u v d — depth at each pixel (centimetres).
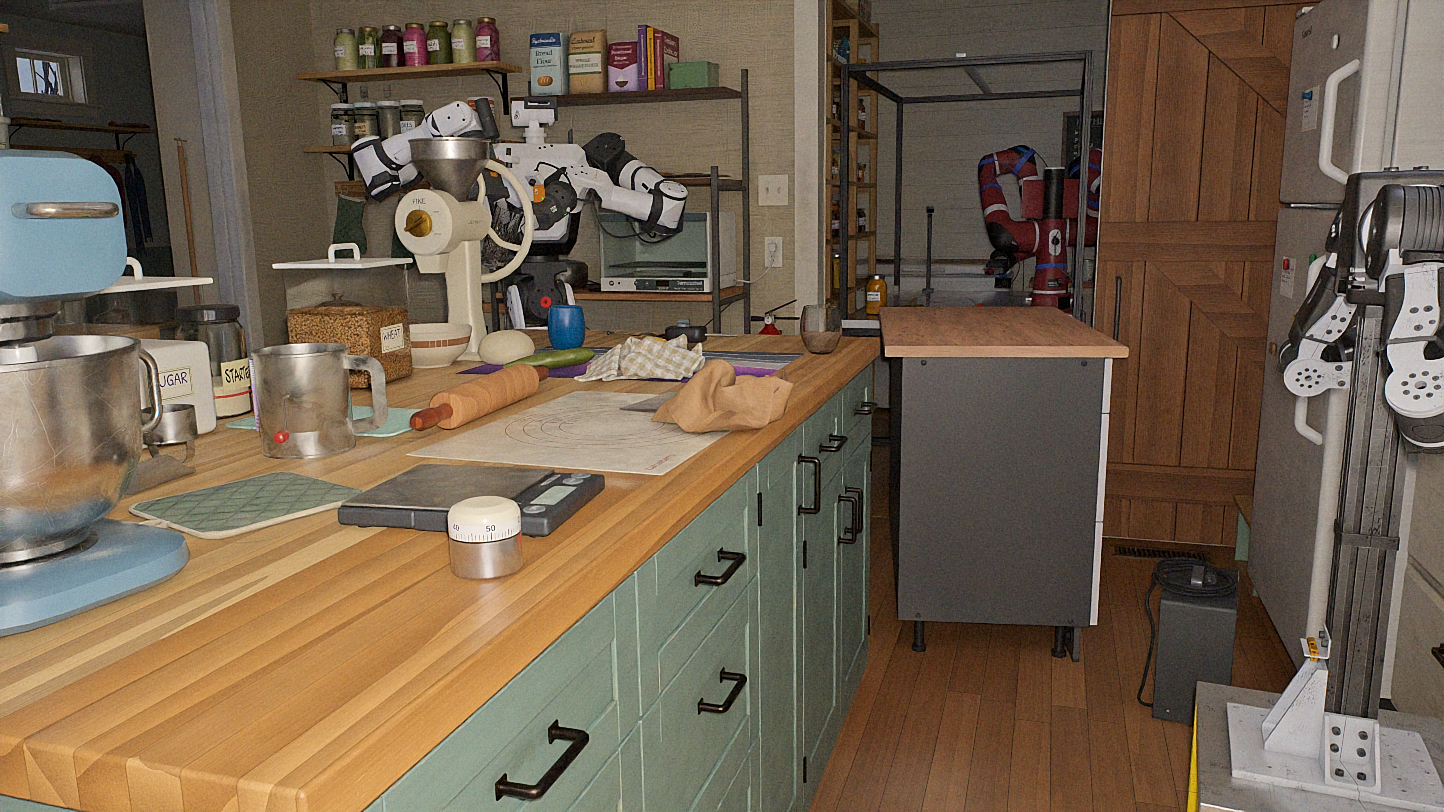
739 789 148.2
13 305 80.3
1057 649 279.2
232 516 105.9
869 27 530.2
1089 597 272.3
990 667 273.9
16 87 648.6
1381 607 130.4
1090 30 591.5
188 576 91.0
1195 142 341.4
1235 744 140.6
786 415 158.9
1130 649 283.5
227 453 137.0
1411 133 212.6
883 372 600.6
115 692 69.2
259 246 414.6
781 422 156.1
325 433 134.3
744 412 144.0
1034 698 256.6
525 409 163.6
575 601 89.4
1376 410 126.6
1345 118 224.9
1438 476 205.6
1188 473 360.0
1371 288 120.6
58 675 71.9
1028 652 282.6
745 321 400.6
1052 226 438.6
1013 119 612.9
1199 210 344.8
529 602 83.8
